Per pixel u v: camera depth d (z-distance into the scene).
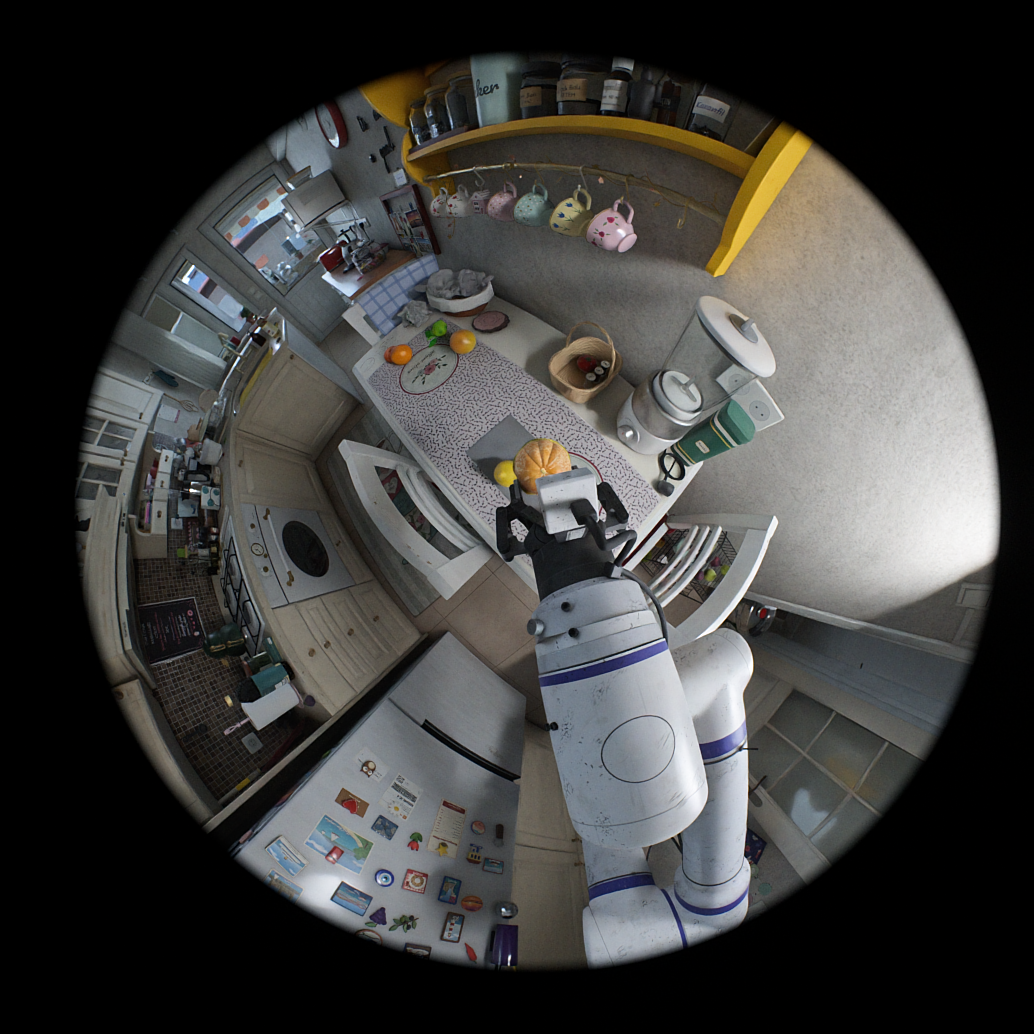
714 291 0.188
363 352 1.403
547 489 0.131
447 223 0.316
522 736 0.792
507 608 1.244
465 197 0.162
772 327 0.152
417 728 0.489
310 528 0.896
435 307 0.533
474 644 1.227
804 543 0.341
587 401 0.552
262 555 0.489
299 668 0.364
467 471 0.539
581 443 0.542
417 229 0.368
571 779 0.068
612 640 0.112
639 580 0.170
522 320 0.577
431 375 0.563
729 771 0.074
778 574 0.503
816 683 0.327
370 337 0.576
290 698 0.283
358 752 0.252
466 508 0.535
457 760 0.460
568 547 0.174
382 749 0.319
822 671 0.345
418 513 1.283
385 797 0.172
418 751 0.401
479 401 0.553
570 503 0.137
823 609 0.309
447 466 0.540
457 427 0.548
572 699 0.098
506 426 0.543
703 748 0.113
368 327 0.535
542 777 0.691
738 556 0.407
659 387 0.342
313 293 0.859
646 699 0.085
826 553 0.267
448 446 0.545
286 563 0.575
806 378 0.155
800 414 0.209
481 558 0.518
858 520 0.148
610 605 0.130
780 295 0.096
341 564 0.978
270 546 0.557
